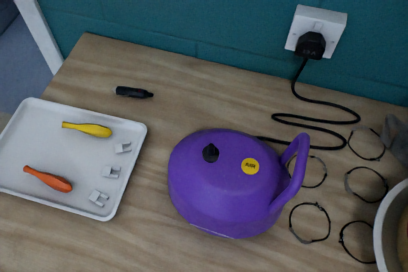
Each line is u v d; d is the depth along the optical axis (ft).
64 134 2.410
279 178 1.723
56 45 3.261
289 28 2.240
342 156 2.250
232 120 2.428
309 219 2.043
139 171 2.249
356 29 2.082
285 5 2.112
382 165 2.206
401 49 2.090
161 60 2.752
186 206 1.803
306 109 2.453
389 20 1.964
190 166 1.728
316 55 2.101
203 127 2.407
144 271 1.926
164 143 2.352
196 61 2.732
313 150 2.281
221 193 1.651
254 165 1.699
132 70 2.709
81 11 2.787
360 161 2.226
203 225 1.862
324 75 2.468
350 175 2.178
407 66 2.173
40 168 2.278
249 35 2.401
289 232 2.008
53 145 2.367
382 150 2.261
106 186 2.193
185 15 2.449
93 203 2.137
